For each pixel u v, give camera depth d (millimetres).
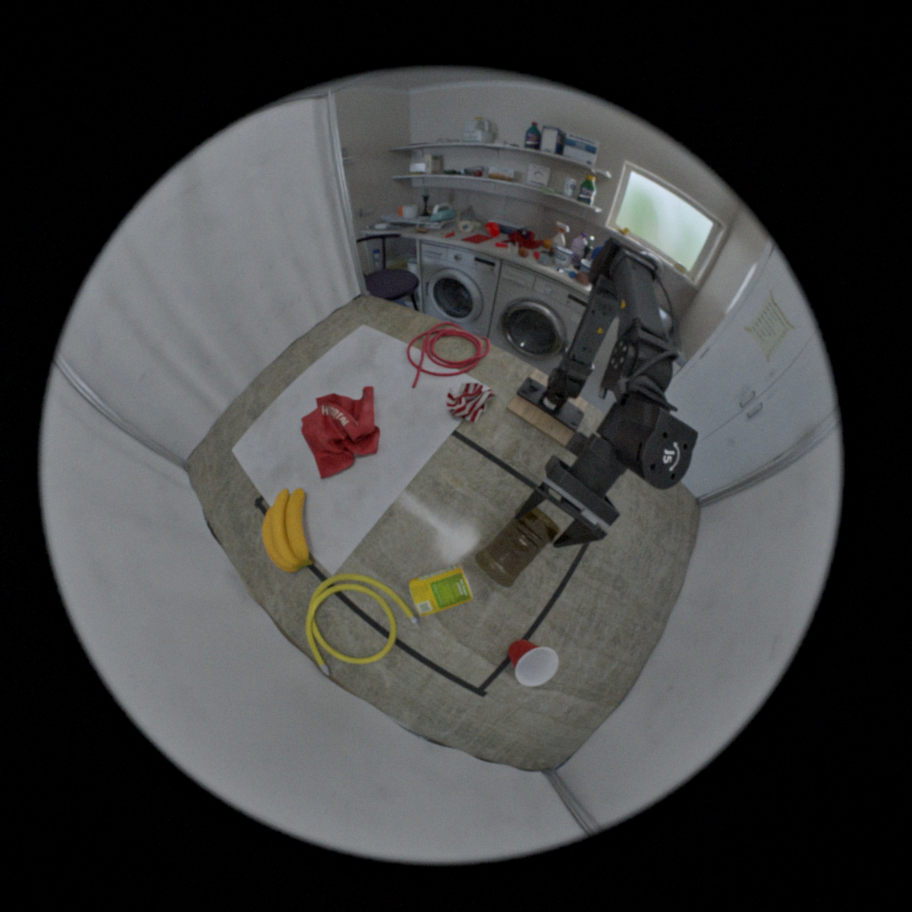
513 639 418
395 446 575
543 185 755
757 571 174
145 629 98
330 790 80
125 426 270
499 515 518
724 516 385
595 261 275
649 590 434
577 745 270
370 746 223
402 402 621
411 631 427
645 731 164
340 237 562
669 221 486
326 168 286
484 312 1501
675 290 823
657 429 145
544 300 1158
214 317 414
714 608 259
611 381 218
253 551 474
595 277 281
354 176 803
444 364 658
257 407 627
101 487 134
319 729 207
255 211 268
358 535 499
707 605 289
